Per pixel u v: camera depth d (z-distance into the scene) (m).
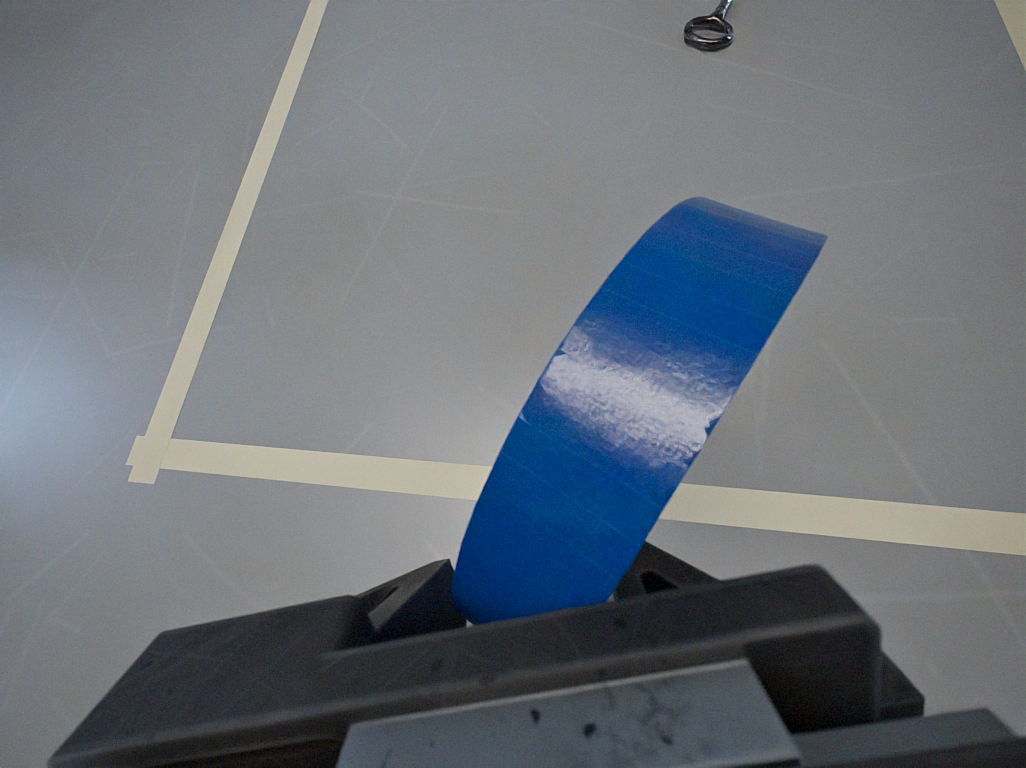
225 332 0.294
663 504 0.056
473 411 0.252
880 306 0.242
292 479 0.252
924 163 0.269
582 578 0.061
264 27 0.407
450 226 0.300
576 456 0.061
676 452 0.056
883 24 0.311
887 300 0.243
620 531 0.058
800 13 0.325
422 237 0.300
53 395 0.294
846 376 0.232
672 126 0.304
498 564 0.070
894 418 0.222
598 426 0.060
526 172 0.307
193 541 0.247
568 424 0.062
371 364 0.271
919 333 0.234
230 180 0.343
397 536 0.234
